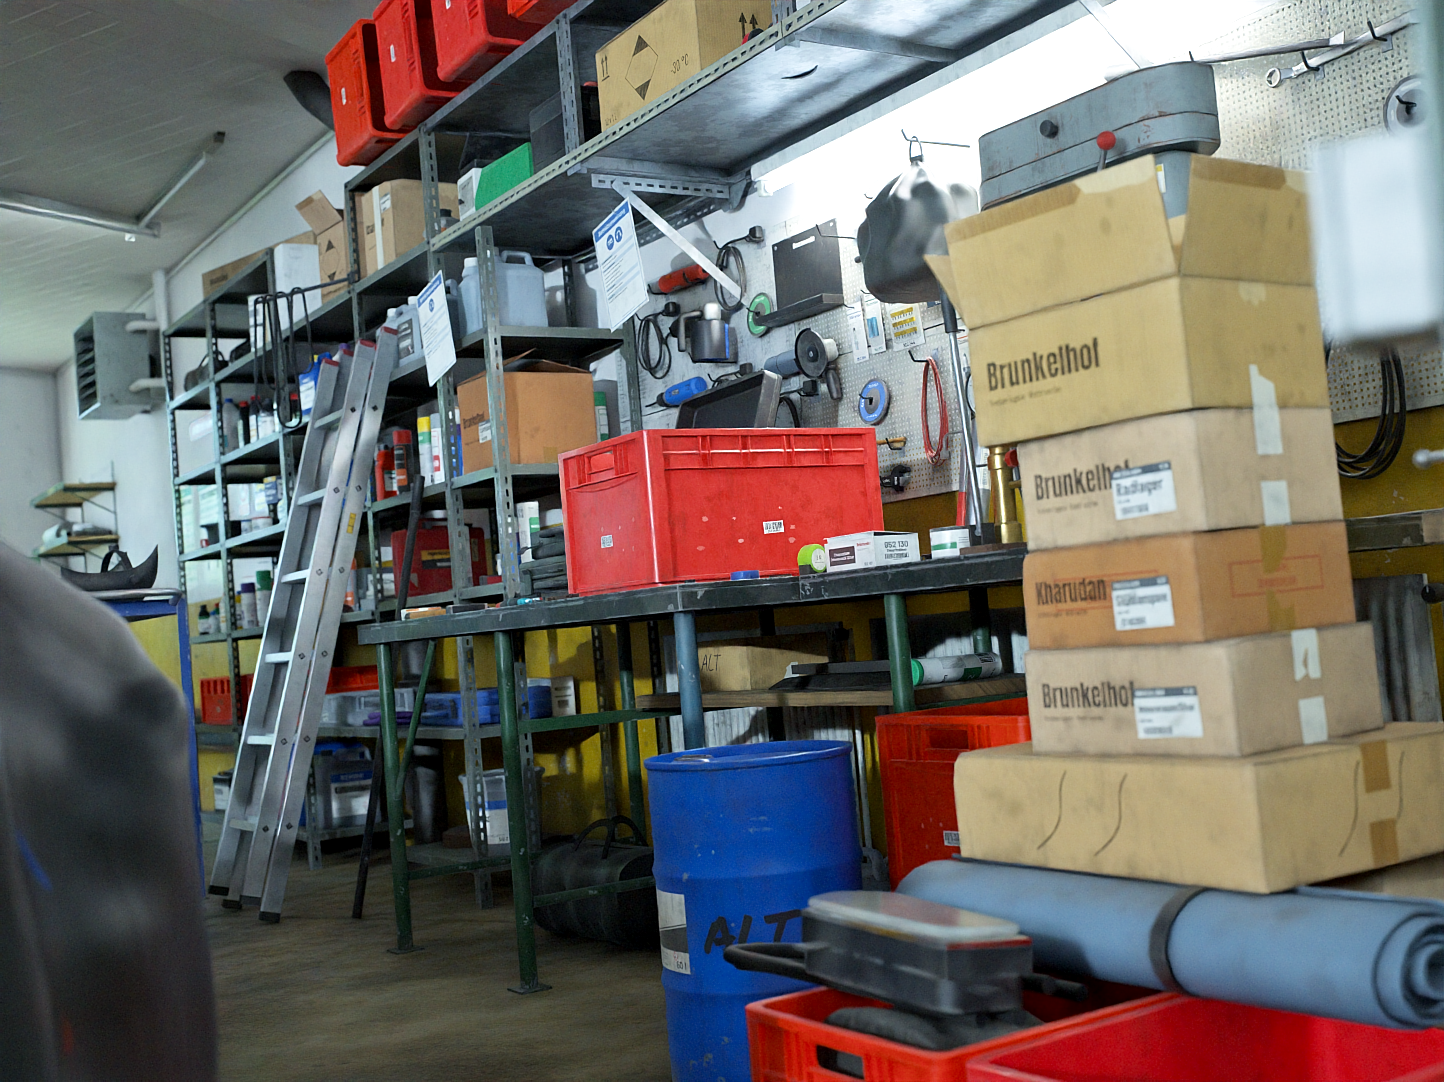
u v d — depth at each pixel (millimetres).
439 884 5790
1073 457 2187
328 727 6286
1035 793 2231
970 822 2353
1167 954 1931
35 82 6588
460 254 5548
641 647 5303
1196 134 2854
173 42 6293
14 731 1493
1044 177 3071
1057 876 2175
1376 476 3015
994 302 2258
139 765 1565
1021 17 3695
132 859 1539
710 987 2799
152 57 6427
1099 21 3171
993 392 2273
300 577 5547
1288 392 2144
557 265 5683
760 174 4404
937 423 4014
